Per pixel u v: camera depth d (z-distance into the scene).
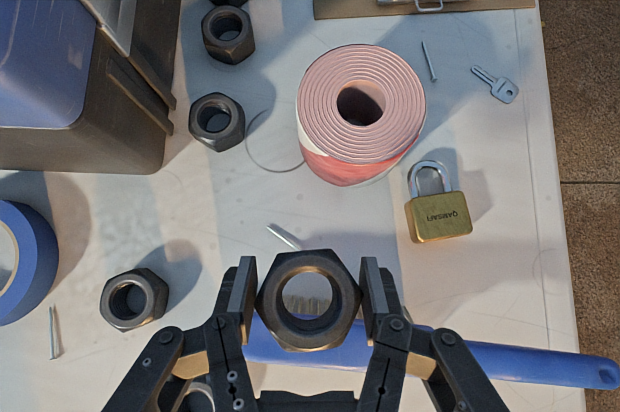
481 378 0.116
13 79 0.158
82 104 0.198
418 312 0.303
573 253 1.050
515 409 0.290
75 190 0.319
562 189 1.082
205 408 0.289
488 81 0.336
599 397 0.985
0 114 0.182
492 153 0.327
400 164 0.324
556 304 0.304
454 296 0.305
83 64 0.198
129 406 0.107
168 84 0.324
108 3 0.210
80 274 0.307
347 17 0.347
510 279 0.308
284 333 0.156
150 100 0.275
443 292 0.306
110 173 0.316
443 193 0.298
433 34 0.346
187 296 0.304
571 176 1.089
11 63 0.155
